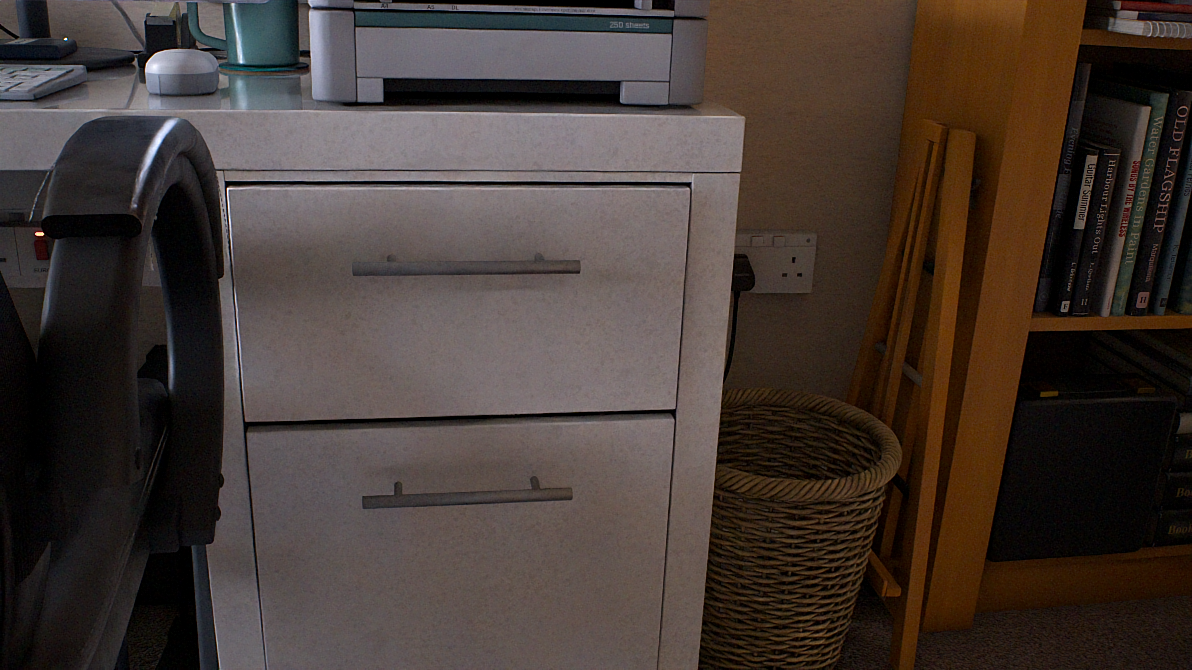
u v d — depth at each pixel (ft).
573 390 3.285
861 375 4.927
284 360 3.101
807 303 5.185
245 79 3.484
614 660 3.659
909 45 4.825
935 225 4.433
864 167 4.993
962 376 4.380
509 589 3.492
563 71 3.072
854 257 5.143
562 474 3.378
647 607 3.606
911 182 4.488
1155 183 4.284
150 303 4.662
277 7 3.630
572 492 3.271
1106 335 5.215
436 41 2.968
